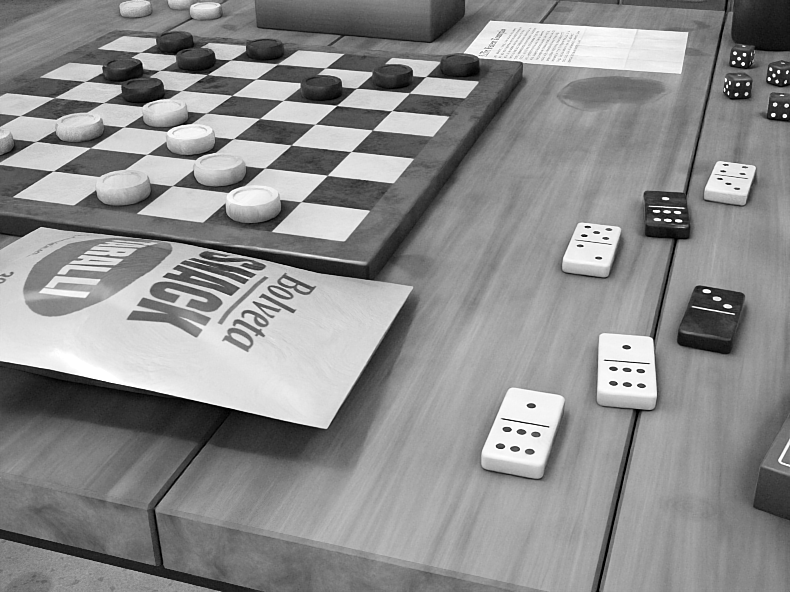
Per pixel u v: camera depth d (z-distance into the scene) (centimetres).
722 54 88.0
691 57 87.4
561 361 46.8
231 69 81.2
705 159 67.6
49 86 78.0
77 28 97.9
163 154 65.6
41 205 59.0
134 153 65.8
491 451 39.9
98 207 58.7
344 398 41.1
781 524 37.3
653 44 90.8
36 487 40.0
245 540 37.7
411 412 43.5
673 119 74.2
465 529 37.3
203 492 39.2
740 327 49.2
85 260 46.7
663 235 57.5
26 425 43.1
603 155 68.4
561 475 39.8
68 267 45.9
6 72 86.0
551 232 58.4
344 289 50.1
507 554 36.1
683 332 47.4
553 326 49.5
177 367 41.2
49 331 42.5
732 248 56.4
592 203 61.8
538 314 50.5
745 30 89.0
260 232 55.6
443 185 64.4
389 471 40.2
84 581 136.2
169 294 44.6
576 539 36.7
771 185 63.8
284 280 48.8
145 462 40.8
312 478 39.8
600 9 101.8
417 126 69.5
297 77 79.2
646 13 100.2
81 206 58.8
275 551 37.5
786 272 53.9
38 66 82.5
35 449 41.6
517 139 71.1
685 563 35.6
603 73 83.8
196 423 43.0
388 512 38.1
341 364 43.5
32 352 42.1
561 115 75.2
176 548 39.1
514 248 56.7
